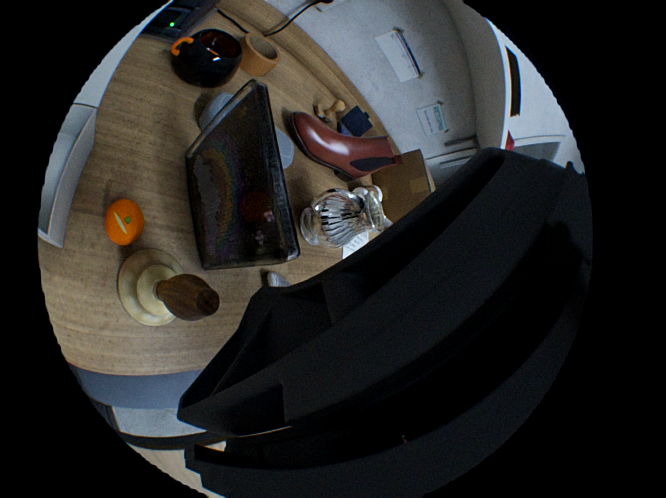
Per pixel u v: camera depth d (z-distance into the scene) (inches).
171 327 7.18
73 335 3.09
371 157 17.79
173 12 4.24
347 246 20.08
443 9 8.32
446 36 12.56
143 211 6.95
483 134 24.34
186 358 7.32
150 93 6.80
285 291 2.88
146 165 7.08
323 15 13.06
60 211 2.88
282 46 16.61
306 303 2.59
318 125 15.45
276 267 12.76
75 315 3.55
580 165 15.90
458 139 32.12
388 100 25.69
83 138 3.19
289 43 16.27
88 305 4.28
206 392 2.00
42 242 2.10
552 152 24.76
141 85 6.22
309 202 16.45
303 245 15.11
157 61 6.61
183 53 6.77
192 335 7.88
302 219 15.07
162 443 5.20
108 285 5.28
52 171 2.39
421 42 14.81
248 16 11.83
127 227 5.28
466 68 16.36
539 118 17.39
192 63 7.30
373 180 29.21
